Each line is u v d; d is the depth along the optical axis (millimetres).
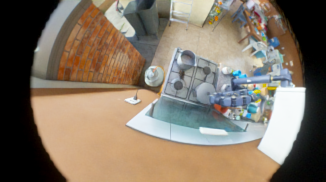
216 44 1604
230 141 221
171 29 1640
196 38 1620
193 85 772
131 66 1172
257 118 549
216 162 122
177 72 772
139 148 146
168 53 1639
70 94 171
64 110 87
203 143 212
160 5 1199
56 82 127
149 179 69
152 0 855
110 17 1716
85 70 397
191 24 1624
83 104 188
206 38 1612
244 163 79
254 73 1378
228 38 1589
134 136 184
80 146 56
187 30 1627
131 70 1208
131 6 903
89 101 234
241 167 70
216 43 1603
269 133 95
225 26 1589
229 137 260
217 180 60
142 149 146
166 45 1641
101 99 317
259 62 1535
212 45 1607
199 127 232
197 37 1620
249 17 782
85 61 371
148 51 1652
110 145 113
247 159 89
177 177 83
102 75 626
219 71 748
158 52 1645
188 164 123
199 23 1510
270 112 543
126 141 152
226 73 699
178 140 214
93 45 391
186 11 1247
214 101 428
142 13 851
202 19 1335
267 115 650
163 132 243
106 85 642
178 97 776
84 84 376
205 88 626
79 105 166
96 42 408
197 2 893
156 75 1248
